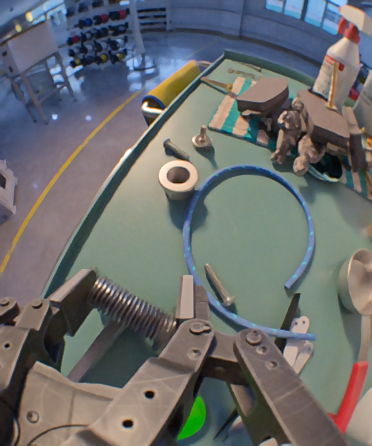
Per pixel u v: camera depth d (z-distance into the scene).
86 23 1.626
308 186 0.164
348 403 0.054
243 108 0.194
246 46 3.107
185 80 0.281
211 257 0.136
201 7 3.146
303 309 0.116
